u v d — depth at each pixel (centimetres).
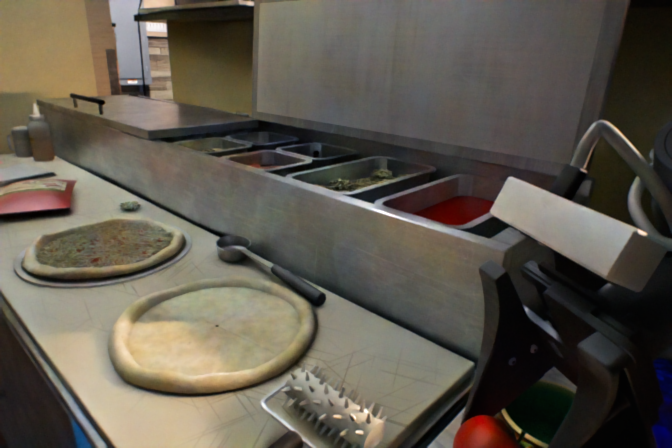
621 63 98.5
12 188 115.9
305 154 123.1
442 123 94.9
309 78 118.6
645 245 19.4
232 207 98.7
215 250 95.9
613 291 25.8
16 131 165.1
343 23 108.0
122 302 75.3
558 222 22.7
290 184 83.7
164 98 637.2
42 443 80.7
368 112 107.5
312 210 81.1
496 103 86.5
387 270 72.2
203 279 80.7
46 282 80.0
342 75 110.9
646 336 22.1
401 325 72.9
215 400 54.9
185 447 48.3
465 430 29.0
